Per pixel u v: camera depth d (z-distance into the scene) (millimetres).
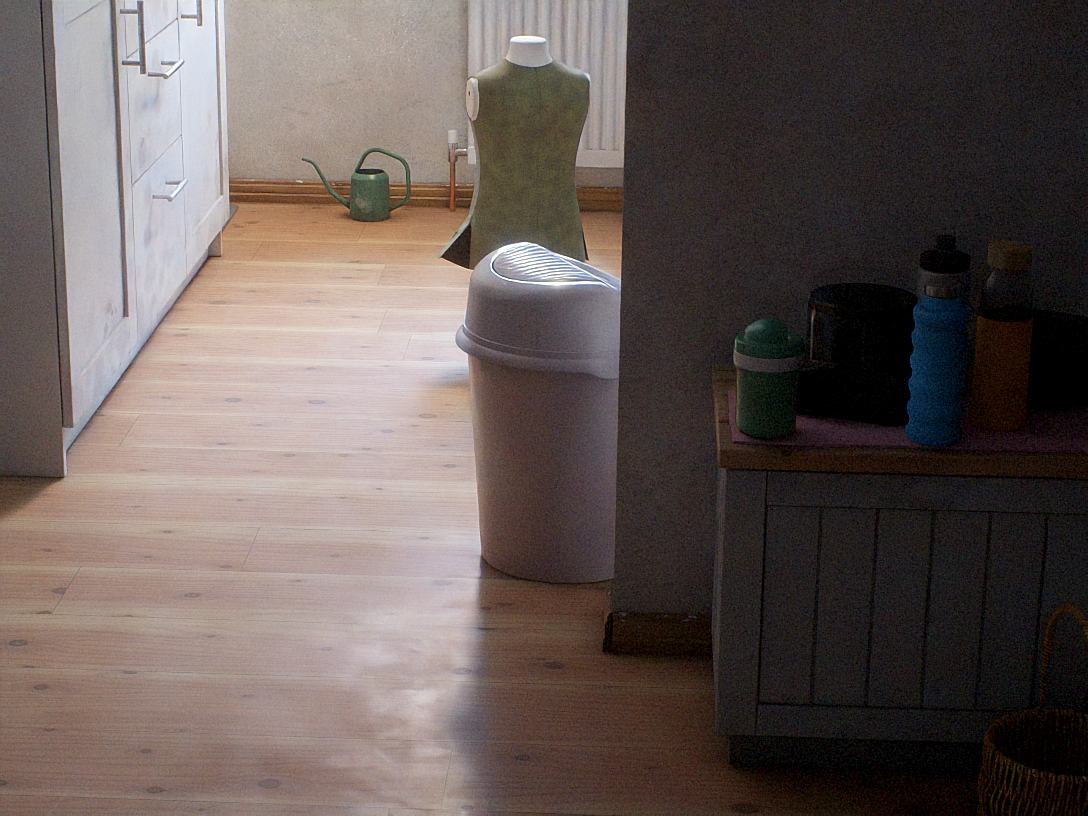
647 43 3201
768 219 3267
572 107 4686
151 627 3528
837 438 2986
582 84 4699
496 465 3688
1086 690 3040
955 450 2959
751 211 3265
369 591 3671
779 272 3289
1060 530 2975
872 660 3041
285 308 5201
